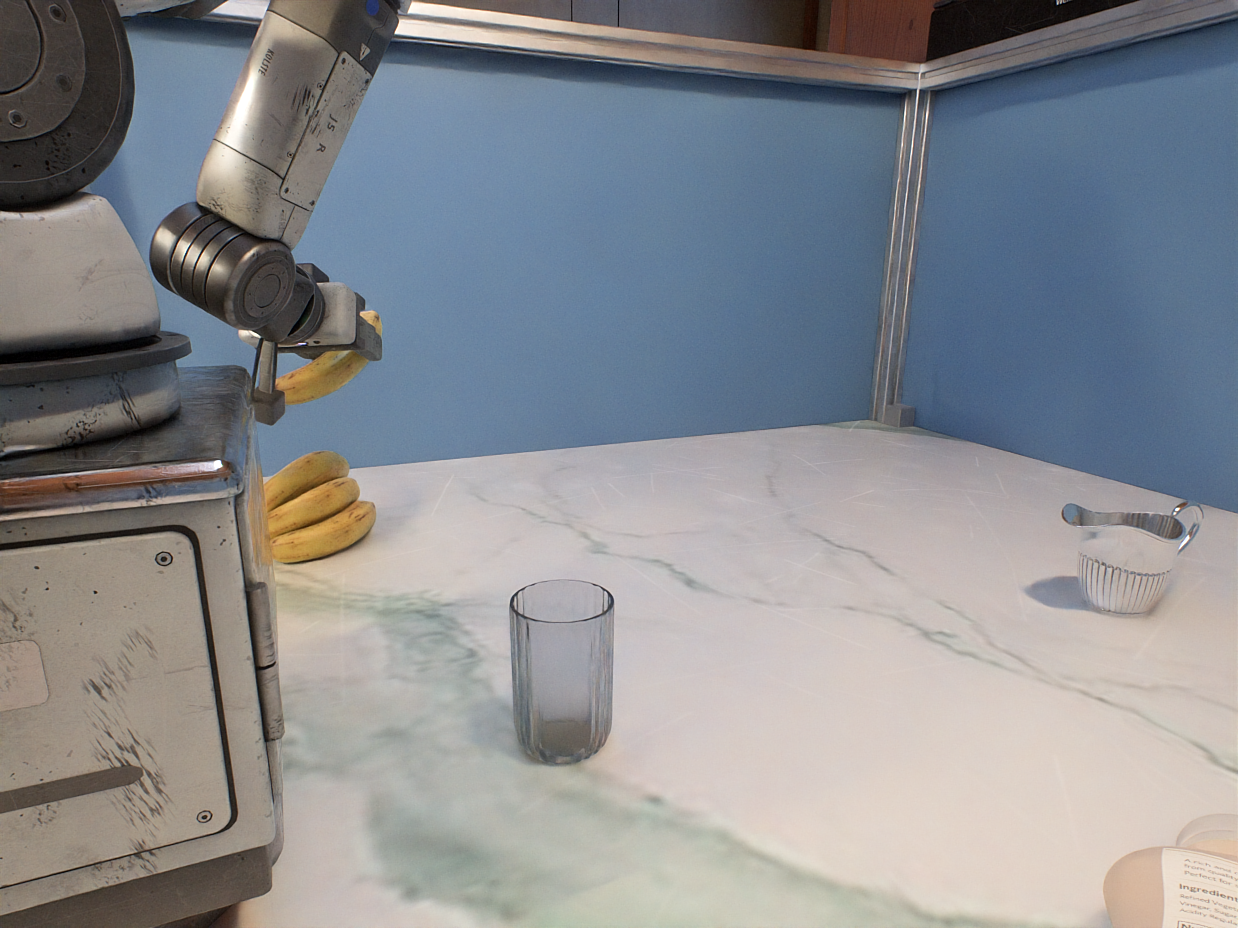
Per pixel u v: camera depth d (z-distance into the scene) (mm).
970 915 384
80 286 285
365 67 559
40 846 280
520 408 1229
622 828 439
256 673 306
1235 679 599
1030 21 1621
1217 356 980
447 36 1019
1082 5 1519
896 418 1443
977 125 1265
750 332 1358
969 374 1328
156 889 308
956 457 1236
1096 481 1111
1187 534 720
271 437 1097
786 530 908
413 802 459
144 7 326
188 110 965
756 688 580
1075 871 412
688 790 470
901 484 1091
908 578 777
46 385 276
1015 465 1192
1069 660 624
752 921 379
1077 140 1116
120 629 272
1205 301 986
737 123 1250
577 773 485
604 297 1237
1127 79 1046
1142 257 1050
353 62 544
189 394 392
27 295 270
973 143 1276
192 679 286
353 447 1145
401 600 722
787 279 1360
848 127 1330
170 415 333
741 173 1275
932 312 1388
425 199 1097
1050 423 1199
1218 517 963
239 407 372
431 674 596
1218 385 982
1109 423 1114
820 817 449
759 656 626
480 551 840
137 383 309
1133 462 1089
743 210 1293
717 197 1269
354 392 1125
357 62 548
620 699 565
